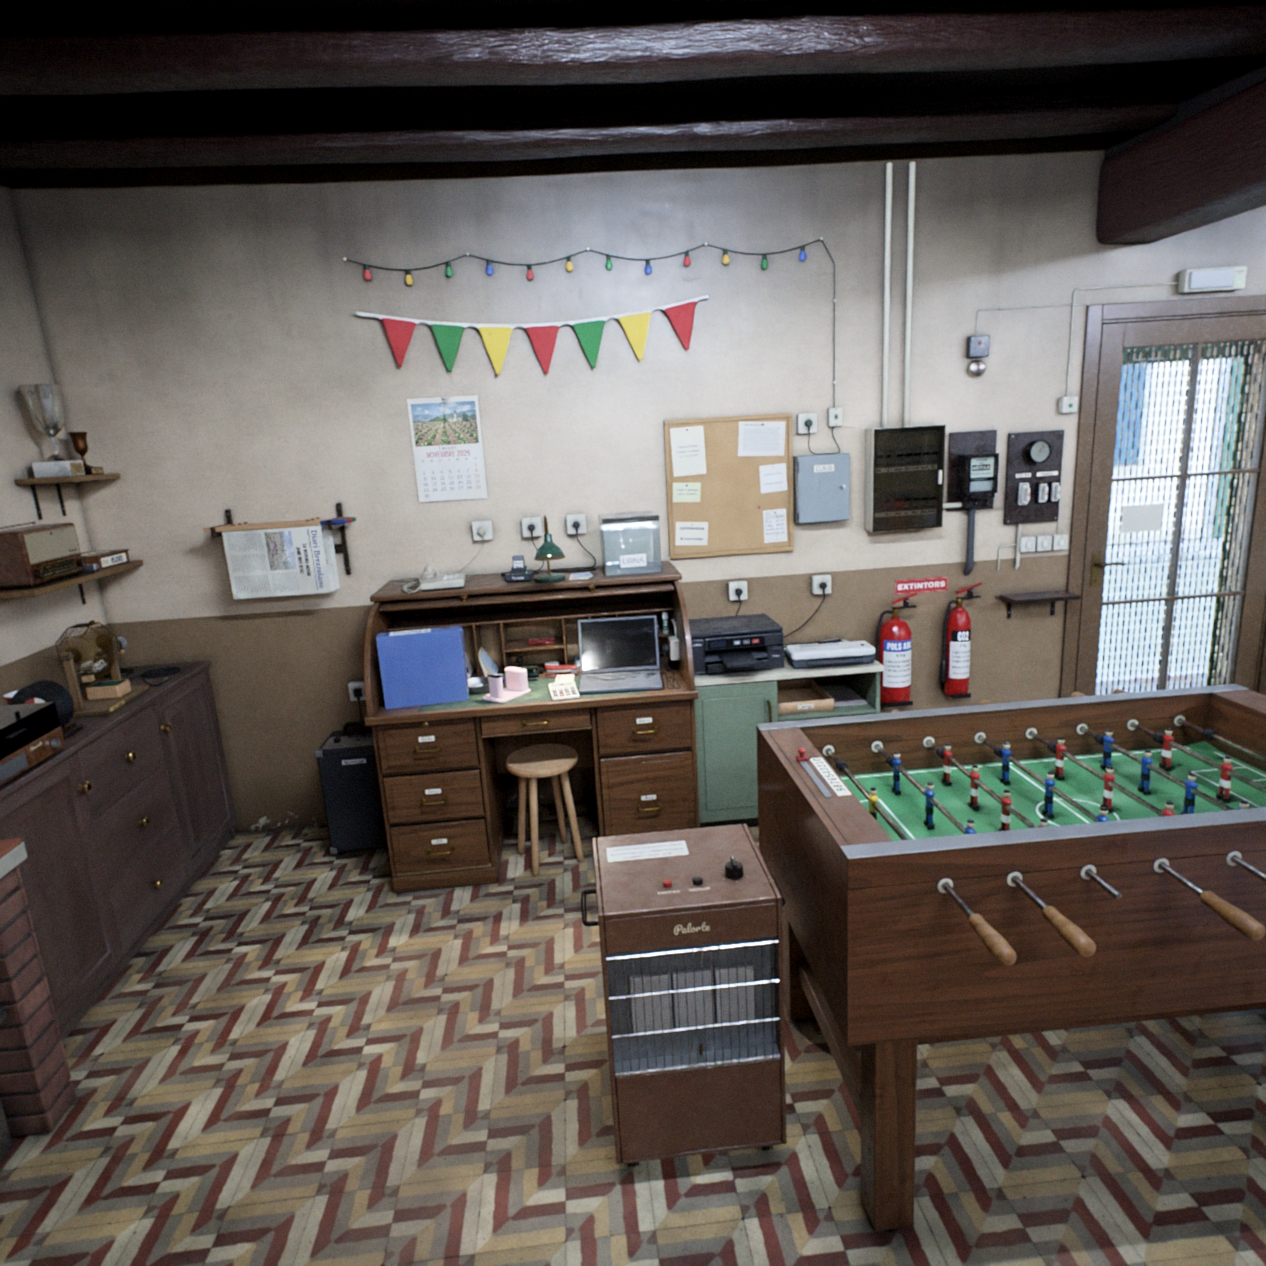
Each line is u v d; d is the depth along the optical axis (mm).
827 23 2406
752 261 3540
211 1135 2189
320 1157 2099
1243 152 2885
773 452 3720
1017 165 3545
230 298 3399
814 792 1870
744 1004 1909
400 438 3582
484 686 3301
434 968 2821
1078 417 3820
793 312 3603
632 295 3530
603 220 3452
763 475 3740
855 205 3524
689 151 3418
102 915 2779
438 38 2337
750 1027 1941
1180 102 3145
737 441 3696
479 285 3468
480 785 3222
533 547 3740
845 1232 1824
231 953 2981
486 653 3636
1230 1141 2000
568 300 3512
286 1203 1978
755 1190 1935
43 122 2835
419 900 3249
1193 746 2392
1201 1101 2115
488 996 2662
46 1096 2217
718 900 1824
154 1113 2276
